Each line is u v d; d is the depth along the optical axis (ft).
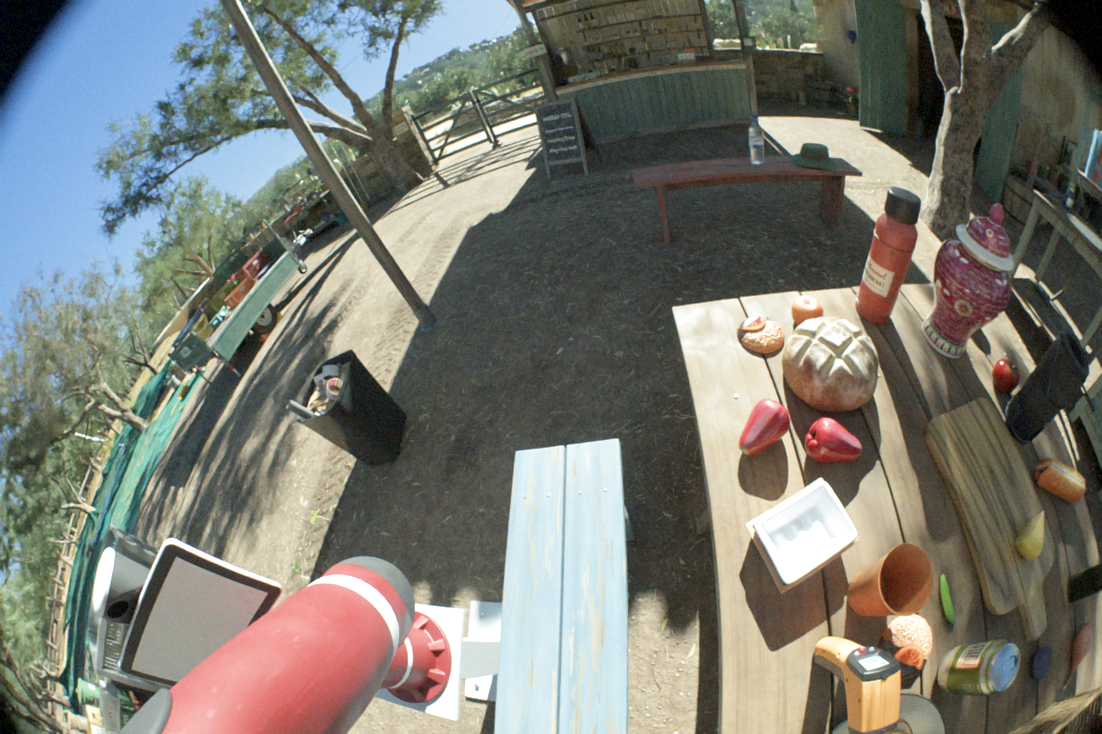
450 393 6.108
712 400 1.726
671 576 3.406
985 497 0.813
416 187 18.783
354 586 0.838
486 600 3.813
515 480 2.973
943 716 0.436
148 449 13.861
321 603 0.644
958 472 0.952
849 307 1.754
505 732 1.755
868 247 5.172
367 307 9.625
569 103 9.055
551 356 5.873
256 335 13.570
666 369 5.011
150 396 27.106
